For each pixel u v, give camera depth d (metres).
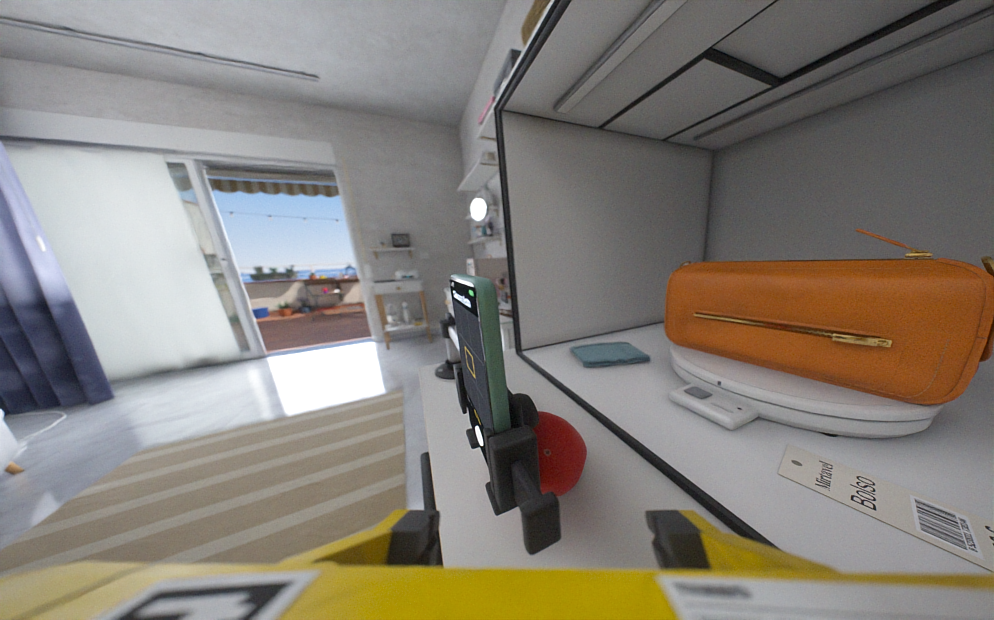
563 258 0.436
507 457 0.105
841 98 0.361
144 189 1.732
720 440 0.212
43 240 1.390
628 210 0.473
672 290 0.335
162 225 1.796
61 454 1.108
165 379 1.855
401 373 1.761
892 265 0.206
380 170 2.246
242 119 1.856
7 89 1.464
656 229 0.510
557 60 0.266
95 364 1.508
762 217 0.484
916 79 0.325
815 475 0.175
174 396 1.588
